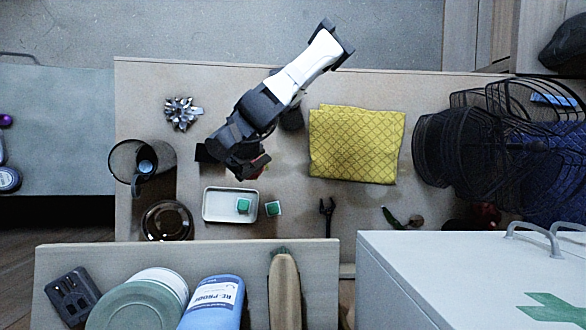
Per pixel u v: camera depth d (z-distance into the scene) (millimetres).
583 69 1300
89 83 1462
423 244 727
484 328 403
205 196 1165
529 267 609
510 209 972
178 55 2009
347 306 970
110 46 1970
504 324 414
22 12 1921
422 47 2158
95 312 639
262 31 2052
